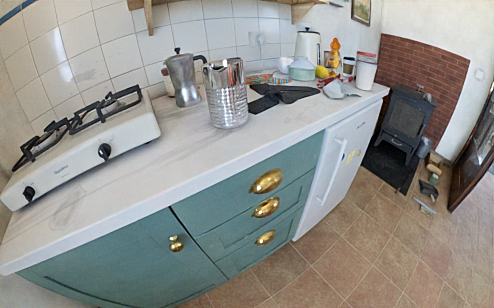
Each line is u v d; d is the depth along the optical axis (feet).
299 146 1.353
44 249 0.450
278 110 1.387
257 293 2.456
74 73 1.342
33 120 1.175
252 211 1.479
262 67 2.829
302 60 2.030
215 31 2.117
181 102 1.629
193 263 1.448
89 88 1.565
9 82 0.718
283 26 2.607
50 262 0.543
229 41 2.316
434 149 4.346
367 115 1.926
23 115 1.042
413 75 4.197
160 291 1.510
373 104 1.941
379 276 2.195
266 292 2.455
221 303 2.333
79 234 0.576
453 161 3.607
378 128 6.044
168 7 1.589
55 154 0.748
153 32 1.688
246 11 2.142
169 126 1.345
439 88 3.417
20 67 0.765
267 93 1.587
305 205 2.278
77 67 1.333
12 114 0.902
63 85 1.309
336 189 2.733
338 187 2.752
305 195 2.022
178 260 1.329
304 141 1.359
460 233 1.979
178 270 1.431
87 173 0.938
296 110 1.368
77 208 0.683
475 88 2.062
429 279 1.654
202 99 1.796
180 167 0.913
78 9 0.949
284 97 1.595
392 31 4.061
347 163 2.330
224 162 0.916
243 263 2.302
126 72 1.774
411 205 3.221
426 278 1.708
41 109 1.212
